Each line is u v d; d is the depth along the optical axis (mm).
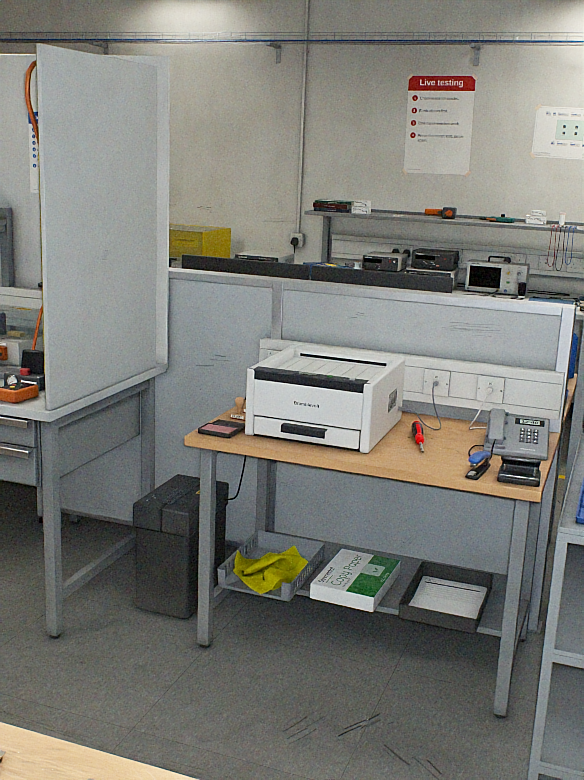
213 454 2890
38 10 6608
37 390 2967
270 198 6320
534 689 2897
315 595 2944
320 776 2454
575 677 2605
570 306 2992
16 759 1152
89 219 2901
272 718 2693
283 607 3344
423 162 5912
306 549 3243
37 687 2795
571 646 2182
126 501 3724
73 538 3843
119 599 3351
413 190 5974
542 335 3014
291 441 2829
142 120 3128
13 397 2881
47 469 2920
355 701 2794
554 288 5806
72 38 6565
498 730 2683
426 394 3138
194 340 3457
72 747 1180
